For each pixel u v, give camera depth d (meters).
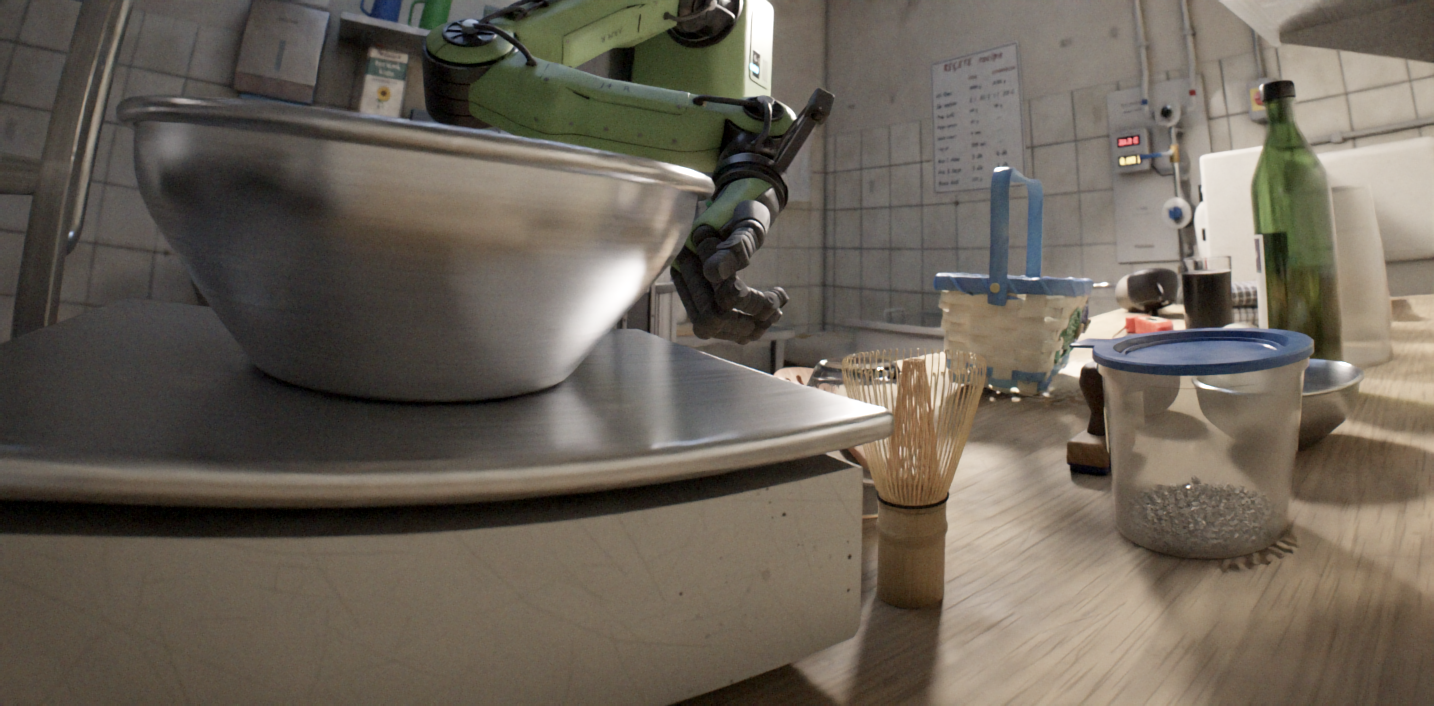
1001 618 0.208
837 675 0.176
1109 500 0.317
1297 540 0.229
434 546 0.124
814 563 0.184
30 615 0.068
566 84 0.551
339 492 0.113
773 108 0.590
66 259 1.348
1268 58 1.916
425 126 0.150
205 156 0.136
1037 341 0.584
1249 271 1.185
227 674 0.086
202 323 0.214
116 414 0.105
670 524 0.162
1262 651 0.158
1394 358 0.514
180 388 0.134
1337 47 0.978
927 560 0.229
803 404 0.222
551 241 0.175
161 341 0.173
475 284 0.165
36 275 0.287
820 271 3.326
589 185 0.185
